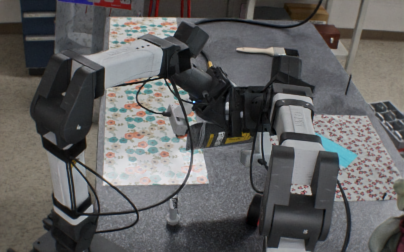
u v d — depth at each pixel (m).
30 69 3.436
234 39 2.027
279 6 4.163
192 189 1.308
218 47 1.958
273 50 1.944
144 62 0.910
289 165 0.653
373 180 1.396
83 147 0.853
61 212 0.933
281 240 0.693
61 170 0.855
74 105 0.773
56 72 0.797
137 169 1.349
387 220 1.148
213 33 2.054
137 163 1.368
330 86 1.799
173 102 1.622
